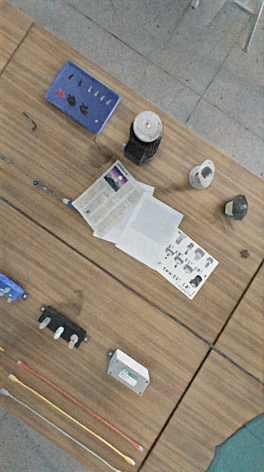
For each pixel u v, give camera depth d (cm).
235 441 93.3
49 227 95.1
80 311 94.4
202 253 95.4
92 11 184.5
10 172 95.5
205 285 95.2
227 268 95.4
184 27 184.9
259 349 94.7
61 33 183.8
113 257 95.1
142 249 95.2
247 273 95.5
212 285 95.2
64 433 92.7
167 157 96.3
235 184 96.3
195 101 183.5
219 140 182.9
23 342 93.9
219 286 95.2
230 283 95.3
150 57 184.0
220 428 93.8
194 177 95.0
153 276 95.1
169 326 94.6
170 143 96.5
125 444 93.3
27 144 95.9
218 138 182.9
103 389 93.7
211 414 93.9
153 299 94.8
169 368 94.2
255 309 95.1
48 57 96.9
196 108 183.4
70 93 96.2
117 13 184.6
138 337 94.4
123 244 95.1
